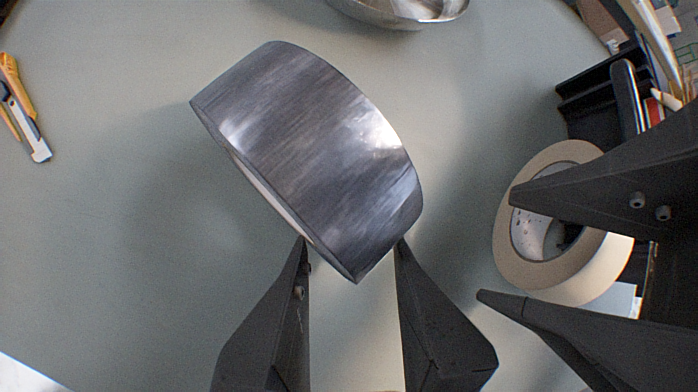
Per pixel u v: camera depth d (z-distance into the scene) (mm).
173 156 167
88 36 144
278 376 84
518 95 249
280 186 77
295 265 121
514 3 273
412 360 105
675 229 53
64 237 135
